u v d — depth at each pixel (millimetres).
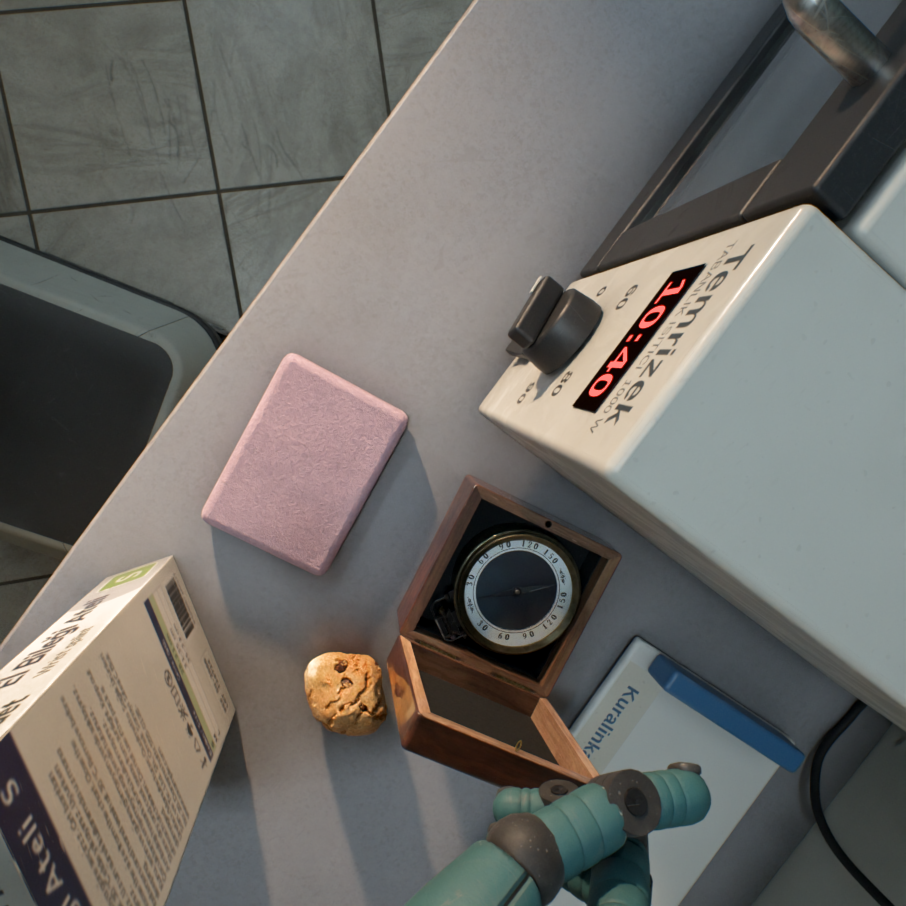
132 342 952
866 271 185
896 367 189
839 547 194
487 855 143
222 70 1149
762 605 221
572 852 148
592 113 391
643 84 392
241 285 1197
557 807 157
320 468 381
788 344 184
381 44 1176
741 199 226
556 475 416
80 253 1157
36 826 209
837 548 194
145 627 326
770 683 453
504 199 391
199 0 1131
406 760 427
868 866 428
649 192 358
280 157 1178
